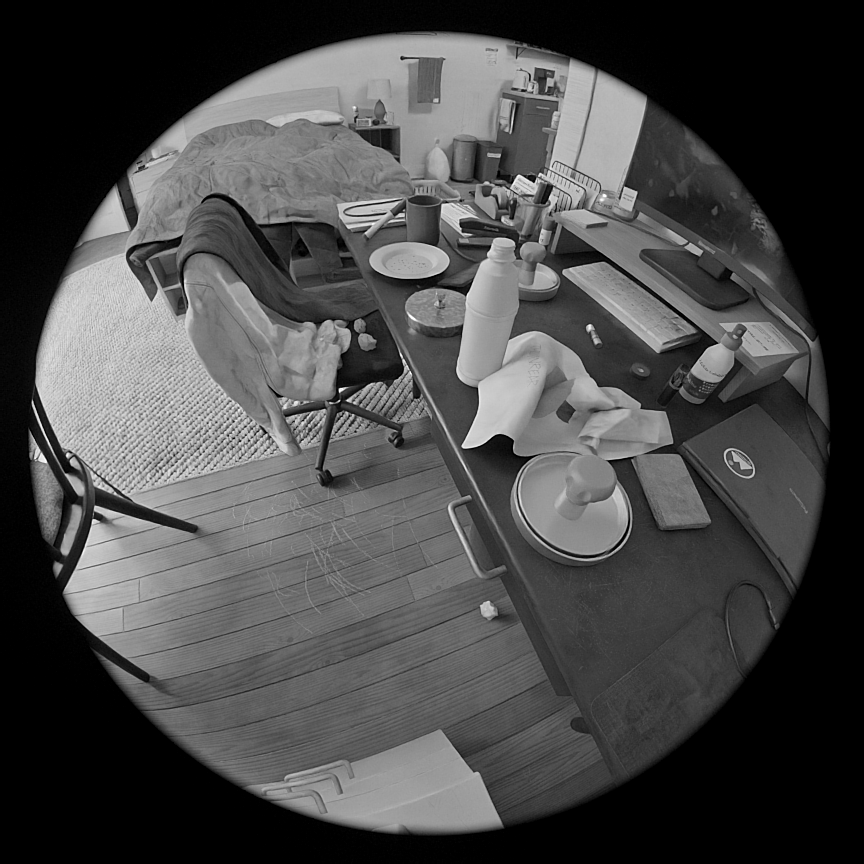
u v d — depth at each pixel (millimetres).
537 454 443
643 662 295
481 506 403
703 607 328
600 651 304
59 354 1634
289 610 971
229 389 849
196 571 1017
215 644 896
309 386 907
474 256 779
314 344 980
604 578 348
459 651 928
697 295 534
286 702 825
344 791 438
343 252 1903
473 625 971
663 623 319
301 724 796
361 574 1047
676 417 495
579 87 797
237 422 1390
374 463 1297
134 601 939
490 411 460
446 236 842
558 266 772
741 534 380
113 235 2690
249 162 1609
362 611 982
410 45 2550
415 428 1408
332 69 2543
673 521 374
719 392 537
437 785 339
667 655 297
